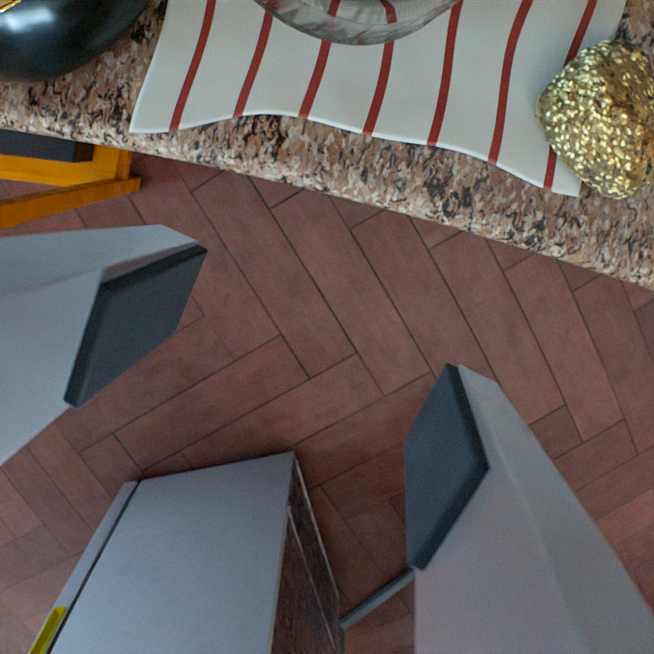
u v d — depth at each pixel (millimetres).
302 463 1520
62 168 1168
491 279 1367
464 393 77
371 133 429
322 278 1378
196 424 1496
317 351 1430
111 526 1333
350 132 431
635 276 460
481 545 51
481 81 415
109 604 1049
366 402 1466
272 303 1399
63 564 1653
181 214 1342
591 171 407
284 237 1352
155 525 1298
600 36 398
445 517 59
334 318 1406
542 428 1476
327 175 442
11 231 1359
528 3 394
